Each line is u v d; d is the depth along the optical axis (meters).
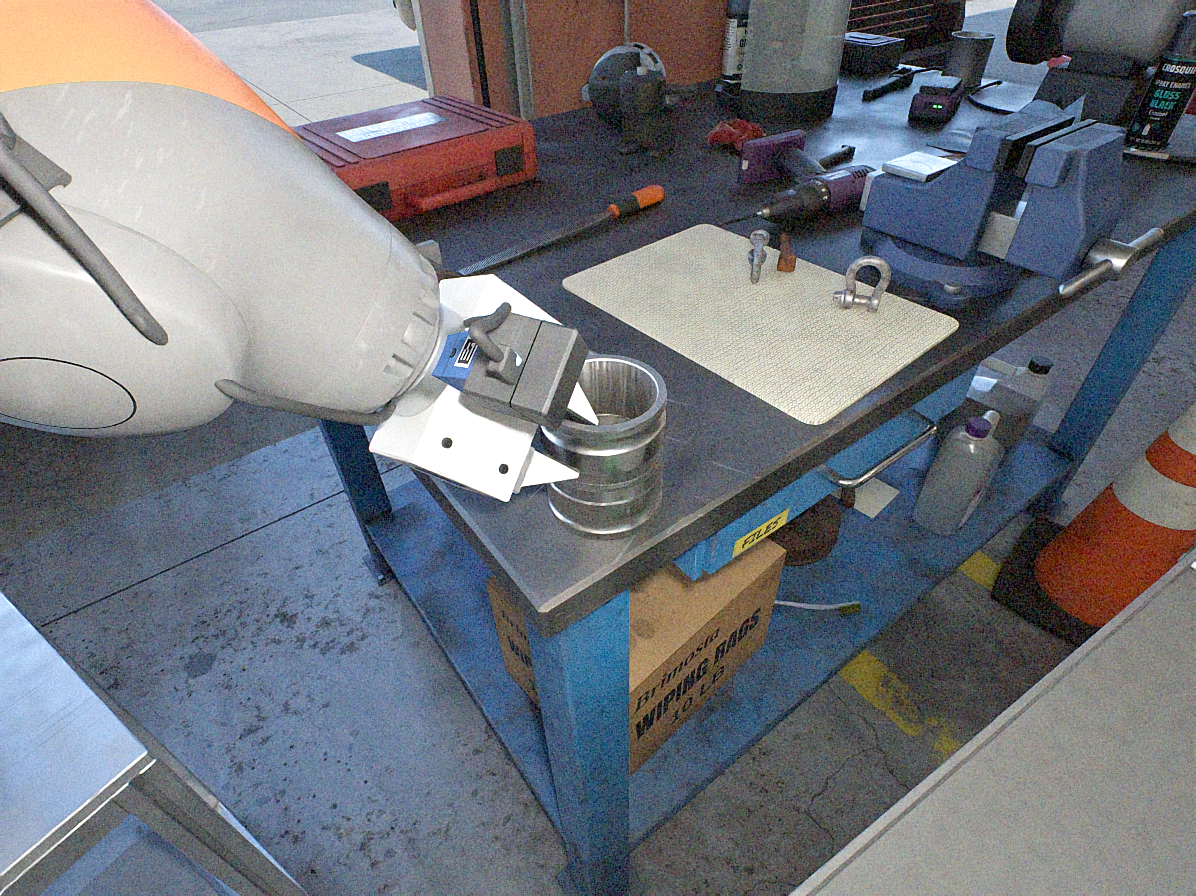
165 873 0.950
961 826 0.542
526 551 0.484
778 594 1.352
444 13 1.551
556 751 0.765
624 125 1.183
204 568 1.699
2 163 0.161
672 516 0.507
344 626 1.554
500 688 1.209
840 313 0.726
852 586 1.362
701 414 0.602
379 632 1.539
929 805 0.555
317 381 0.285
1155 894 0.503
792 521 1.420
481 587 1.384
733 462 0.552
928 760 1.287
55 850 0.536
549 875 1.154
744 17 1.466
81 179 0.194
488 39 1.550
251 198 0.230
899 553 1.425
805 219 0.923
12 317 0.186
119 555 1.739
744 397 0.620
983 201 0.706
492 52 1.571
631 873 1.148
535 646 0.630
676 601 1.010
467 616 1.330
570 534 0.496
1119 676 0.639
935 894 0.507
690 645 0.975
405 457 0.338
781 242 0.841
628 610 0.586
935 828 0.542
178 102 0.214
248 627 1.559
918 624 1.519
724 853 1.173
